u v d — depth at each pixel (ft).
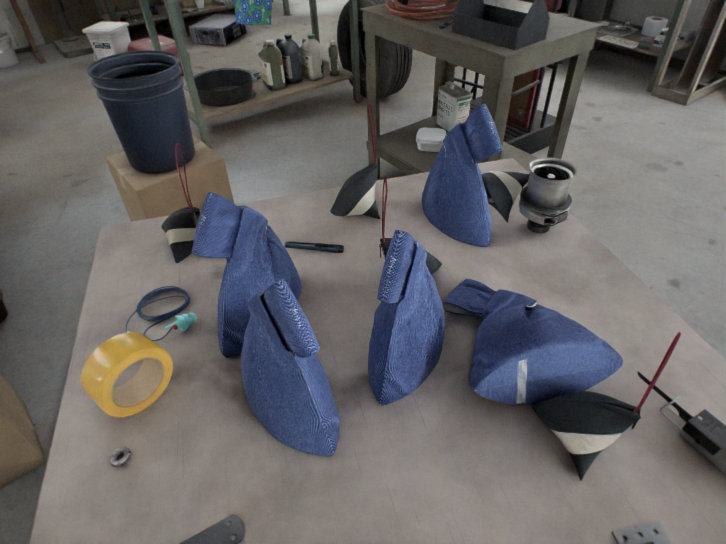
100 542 1.947
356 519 1.990
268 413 2.141
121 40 13.361
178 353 2.665
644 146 9.752
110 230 3.541
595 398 2.065
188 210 3.104
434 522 1.975
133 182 5.097
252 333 2.164
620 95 11.684
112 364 2.166
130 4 16.540
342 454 2.203
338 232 3.460
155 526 1.988
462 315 2.829
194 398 2.445
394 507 2.023
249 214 2.435
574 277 3.051
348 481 2.110
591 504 2.014
